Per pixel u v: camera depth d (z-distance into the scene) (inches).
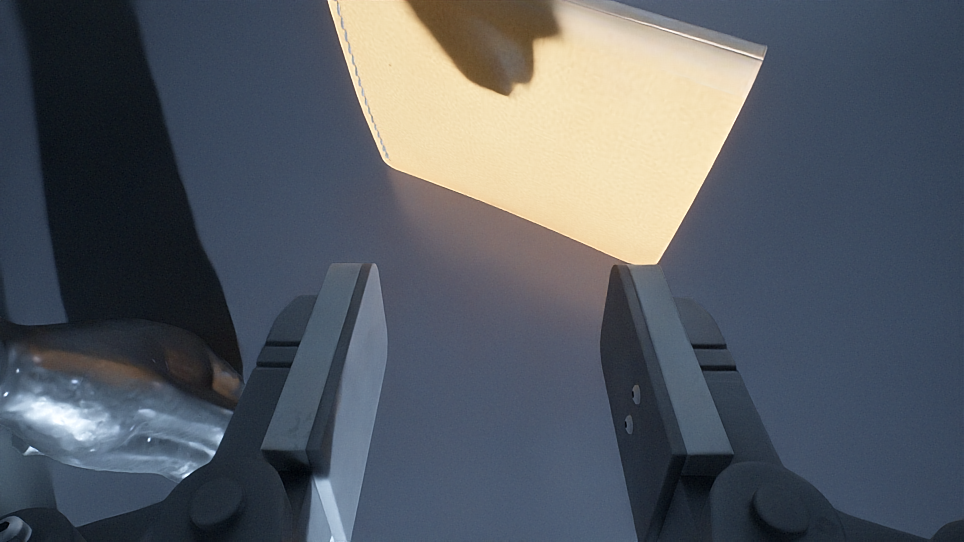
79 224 8.21
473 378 6.92
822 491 6.16
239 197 8.17
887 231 7.20
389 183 8.05
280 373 3.03
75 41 9.59
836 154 7.66
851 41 8.33
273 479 2.31
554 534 6.22
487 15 4.89
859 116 7.85
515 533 6.25
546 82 5.03
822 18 8.53
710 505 2.22
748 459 2.59
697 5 8.81
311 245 7.78
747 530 2.12
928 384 6.48
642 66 4.57
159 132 8.72
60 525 2.17
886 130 7.74
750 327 6.89
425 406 6.84
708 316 3.36
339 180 8.14
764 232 7.33
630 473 3.17
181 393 5.71
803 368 6.66
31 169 8.65
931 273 6.96
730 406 2.83
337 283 3.39
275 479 2.31
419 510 6.42
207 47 9.30
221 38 9.35
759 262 7.18
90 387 4.86
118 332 5.52
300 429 2.55
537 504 6.34
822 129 7.82
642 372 2.92
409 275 7.50
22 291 7.87
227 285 7.66
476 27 4.99
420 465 6.60
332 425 2.67
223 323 7.46
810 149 7.72
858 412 6.43
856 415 6.42
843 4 8.59
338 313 3.18
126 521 2.38
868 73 8.10
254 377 3.01
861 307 6.87
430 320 7.24
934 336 6.68
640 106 4.77
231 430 2.74
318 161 8.29
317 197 8.06
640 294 3.28
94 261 7.96
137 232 8.08
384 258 7.62
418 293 7.40
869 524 2.34
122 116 8.90
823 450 6.31
